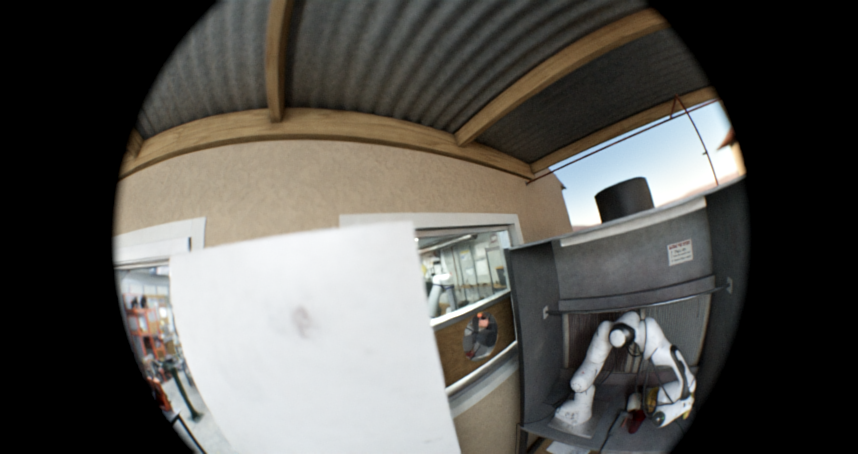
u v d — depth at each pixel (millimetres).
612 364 628
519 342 709
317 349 305
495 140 1000
